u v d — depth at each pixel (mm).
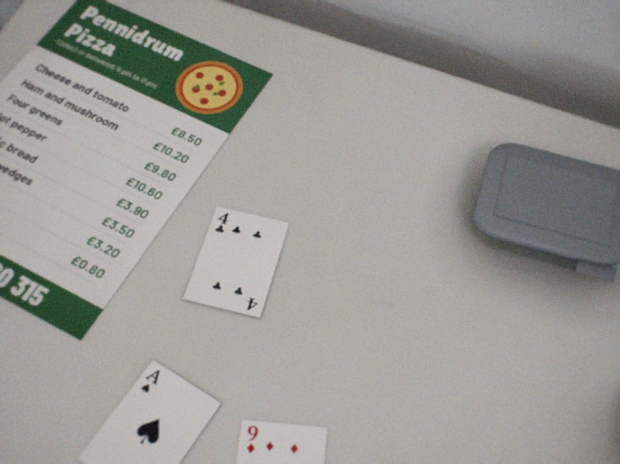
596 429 621
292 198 713
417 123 754
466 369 642
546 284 678
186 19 809
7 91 762
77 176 719
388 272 681
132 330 652
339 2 826
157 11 814
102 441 608
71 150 732
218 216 702
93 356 641
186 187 715
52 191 711
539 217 663
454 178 726
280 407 624
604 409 628
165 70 777
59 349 643
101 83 768
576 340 655
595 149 744
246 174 724
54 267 676
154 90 766
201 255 683
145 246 687
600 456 611
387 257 687
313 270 680
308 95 767
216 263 680
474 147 743
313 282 675
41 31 798
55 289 667
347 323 658
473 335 655
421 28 812
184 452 605
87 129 743
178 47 791
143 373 633
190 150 734
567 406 629
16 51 786
